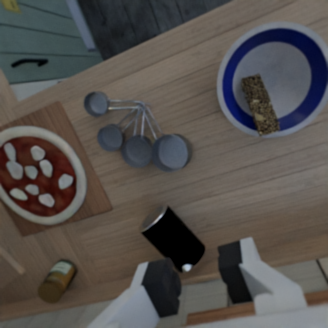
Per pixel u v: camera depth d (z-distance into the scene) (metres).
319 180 0.607
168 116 0.615
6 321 0.849
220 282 0.656
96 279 0.812
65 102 0.644
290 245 0.656
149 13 1.369
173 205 0.688
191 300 0.639
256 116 0.503
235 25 0.534
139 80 0.599
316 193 0.618
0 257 0.818
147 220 0.660
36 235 0.793
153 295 0.114
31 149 0.672
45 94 0.645
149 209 0.703
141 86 0.603
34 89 0.812
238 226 0.678
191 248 0.633
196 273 0.692
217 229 0.690
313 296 0.495
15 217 0.766
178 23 1.362
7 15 0.801
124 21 1.400
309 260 0.610
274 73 0.541
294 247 0.645
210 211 0.677
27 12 0.899
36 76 0.839
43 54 0.913
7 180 0.719
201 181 0.654
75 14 1.232
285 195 0.632
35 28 0.913
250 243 0.111
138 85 0.603
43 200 0.717
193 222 0.695
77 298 0.789
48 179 0.698
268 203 0.645
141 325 0.111
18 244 0.816
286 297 0.080
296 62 0.507
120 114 0.632
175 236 0.623
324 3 0.499
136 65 0.590
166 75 0.586
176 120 0.615
